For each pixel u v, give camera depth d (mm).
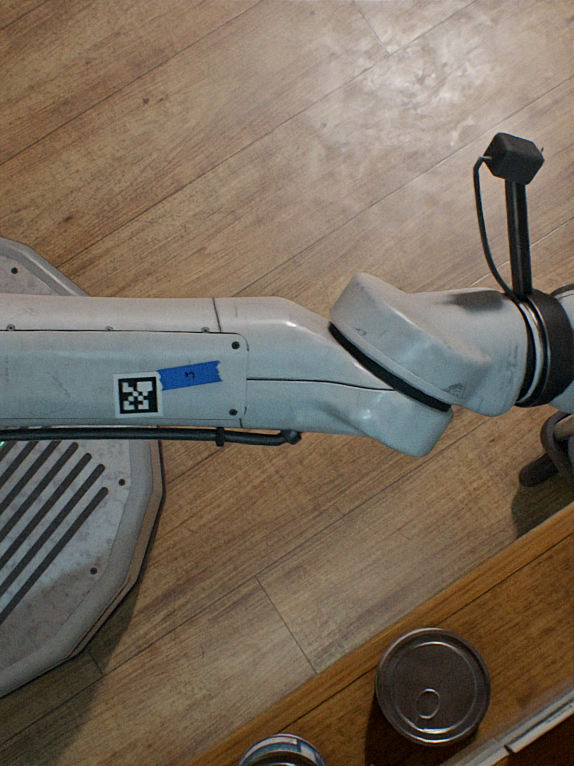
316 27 2110
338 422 721
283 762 978
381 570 1995
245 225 2066
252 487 2012
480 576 1103
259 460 2017
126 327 698
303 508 2008
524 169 702
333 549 2000
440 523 2005
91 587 1733
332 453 2019
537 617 1098
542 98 2095
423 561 1997
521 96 2095
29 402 698
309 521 2005
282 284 2054
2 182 2075
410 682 1058
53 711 1967
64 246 2062
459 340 720
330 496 2010
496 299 744
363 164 2080
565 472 1814
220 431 726
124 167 2079
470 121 2089
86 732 1963
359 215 2069
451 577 1994
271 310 712
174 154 2082
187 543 2000
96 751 1959
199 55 2103
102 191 2073
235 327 704
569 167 2080
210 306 713
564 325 753
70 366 694
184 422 719
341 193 2073
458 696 1056
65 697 1970
